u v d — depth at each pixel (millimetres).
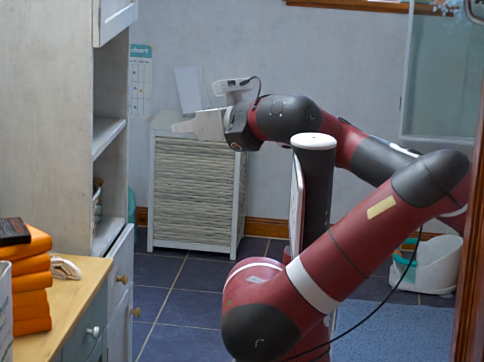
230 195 4841
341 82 4911
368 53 4856
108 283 2803
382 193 1778
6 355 1993
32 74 2544
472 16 992
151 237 4898
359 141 2106
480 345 1066
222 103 5011
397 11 4770
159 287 4562
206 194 4810
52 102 2559
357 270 1772
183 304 4410
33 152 2603
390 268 4795
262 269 1949
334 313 4402
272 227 5144
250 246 5048
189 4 4891
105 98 2941
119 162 2992
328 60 4888
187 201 4836
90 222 2641
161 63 4990
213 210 4831
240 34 4903
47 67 2535
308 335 2033
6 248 2156
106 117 2955
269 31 4882
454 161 1750
